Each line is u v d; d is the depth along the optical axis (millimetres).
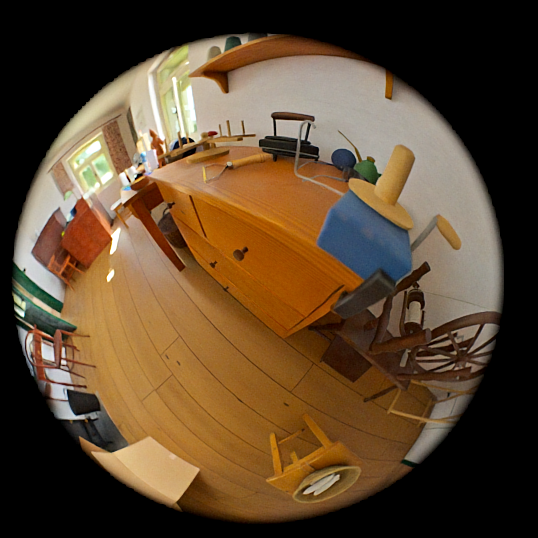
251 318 889
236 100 265
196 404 591
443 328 129
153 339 791
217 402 612
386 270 87
